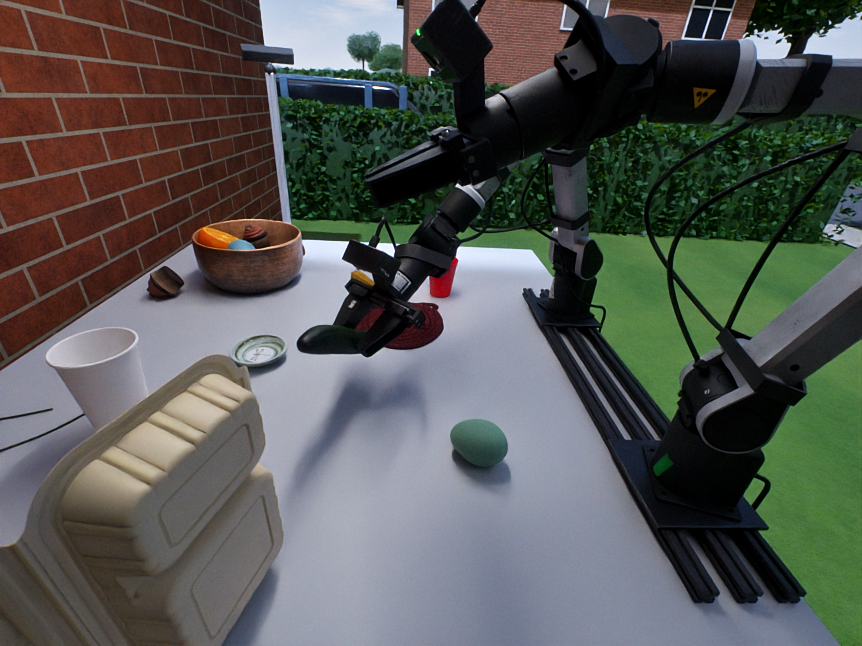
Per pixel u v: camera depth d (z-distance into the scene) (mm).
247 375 352
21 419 557
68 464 220
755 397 379
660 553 439
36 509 205
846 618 1214
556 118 322
